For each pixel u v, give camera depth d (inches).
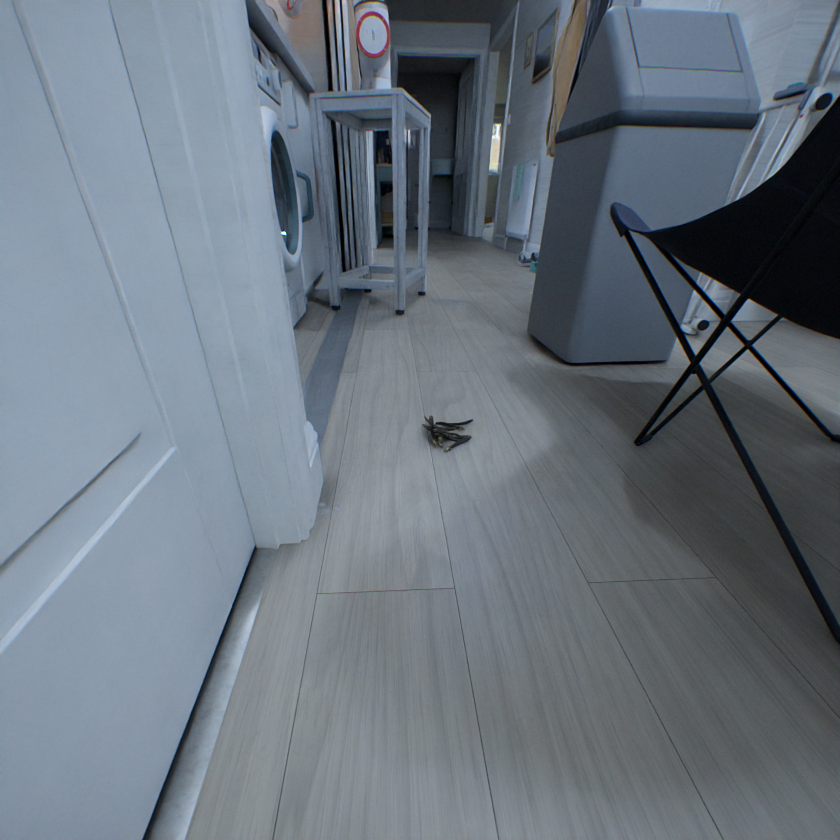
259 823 12.64
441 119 277.08
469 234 234.85
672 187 39.11
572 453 31.51
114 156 11.43
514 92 156.55
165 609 13.49
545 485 27.90
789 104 49.49
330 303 71.21
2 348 8.07
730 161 38.50
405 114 58.63
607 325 45.75
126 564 11.58
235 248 15.05
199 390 16.20
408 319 67.10
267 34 46.76
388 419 36.18
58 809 9.10
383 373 45.88
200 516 16.07
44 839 8.73
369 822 12.68
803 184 18.29
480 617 18.98
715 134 37.21
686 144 37.37
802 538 23.66
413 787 13.44
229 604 18.70
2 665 7.88
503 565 21.71
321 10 66.57
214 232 14.74
